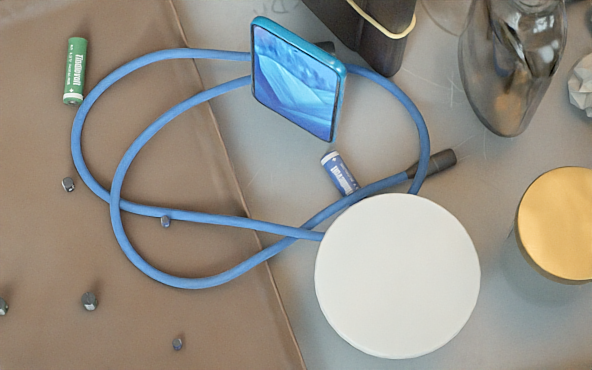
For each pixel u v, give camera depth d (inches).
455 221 41.06
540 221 39.86
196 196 43.98
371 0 41.27
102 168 44.17
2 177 44.04
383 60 43.98
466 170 44.50
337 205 43.22
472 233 43.97
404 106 45.02
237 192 43.37
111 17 45.49
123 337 42.79
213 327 42.91
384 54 43.54
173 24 44.97
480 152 44.66
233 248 43.56
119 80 44.93
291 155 44.53
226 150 43.65
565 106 45.11
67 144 44.35
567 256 39.61
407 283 40.56
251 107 44.93
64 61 45.08
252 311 43.06
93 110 44.66
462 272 40.67
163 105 44.74
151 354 42.67
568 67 45.46
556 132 44.87
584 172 40.26
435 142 44.72
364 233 40.93
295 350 42.11
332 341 43.02
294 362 42.31
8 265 43.31
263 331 42.91
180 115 44.66
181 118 44.63
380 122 44.86
